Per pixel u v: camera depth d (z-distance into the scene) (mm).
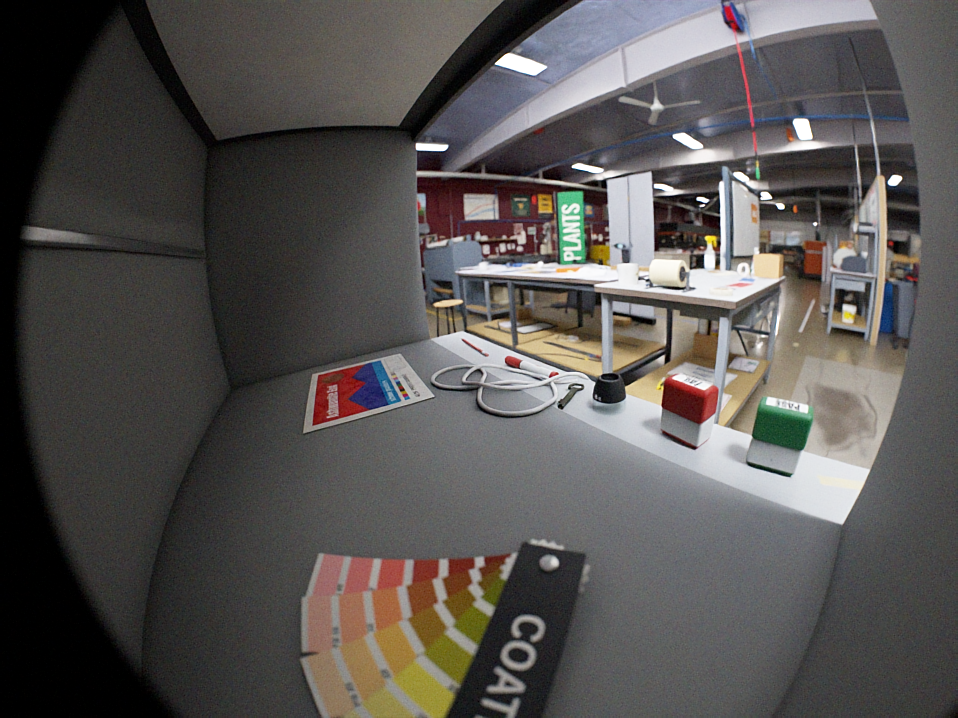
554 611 137
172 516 109
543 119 4801
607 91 3752
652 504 241
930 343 88
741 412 1968
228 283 416
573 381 517
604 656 116
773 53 2906
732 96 4580
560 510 243
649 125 6427
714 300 1254
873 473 135
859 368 2317
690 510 227
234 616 70
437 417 401
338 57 275
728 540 188
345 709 52
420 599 143
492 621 128
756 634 107
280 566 136
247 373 467
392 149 628
